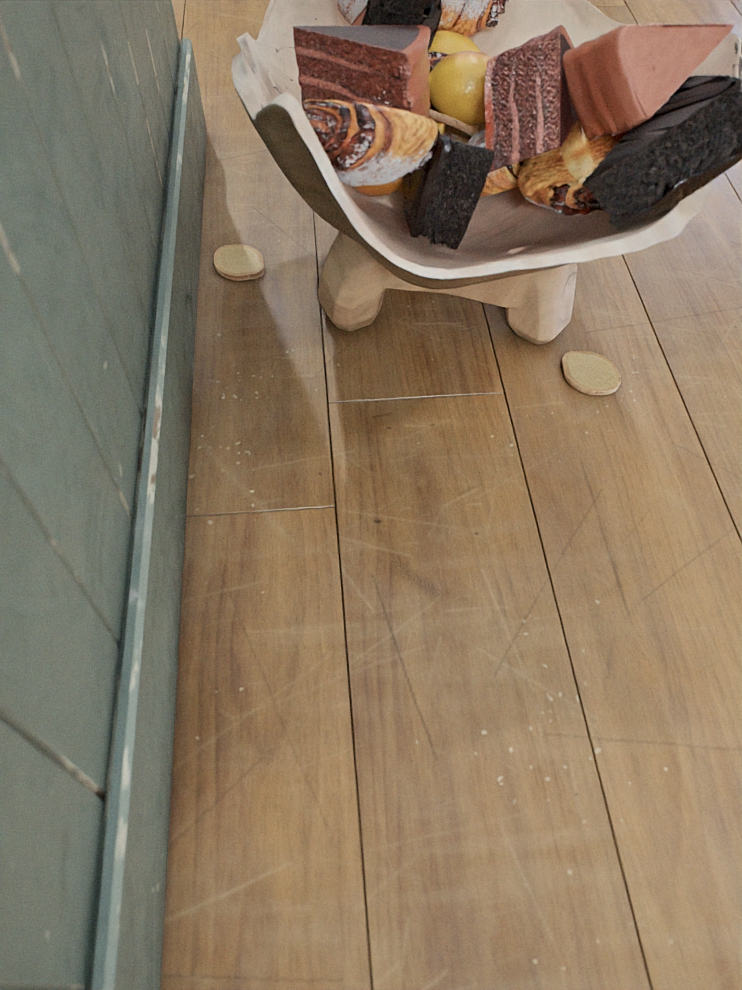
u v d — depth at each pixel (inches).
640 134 21.81
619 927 19.97
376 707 23.10
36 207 15.22
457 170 23.93
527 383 30.58
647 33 21.41
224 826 21.14
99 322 19.23
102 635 17.80
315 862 20.68
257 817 21.29
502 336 32.04
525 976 19.32
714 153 21.21
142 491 21.64
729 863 20.88
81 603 16.43
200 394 29.90
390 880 20.47
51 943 13.58
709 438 29.20
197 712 22.90
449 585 25.45
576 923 20.00
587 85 22.86
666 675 23.86
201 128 37.71
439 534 26.56
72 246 17.40
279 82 28.70
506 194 29.85
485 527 26.75
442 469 28.12
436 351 31.47
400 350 31.46
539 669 23.88
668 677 23.82
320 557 25.95
